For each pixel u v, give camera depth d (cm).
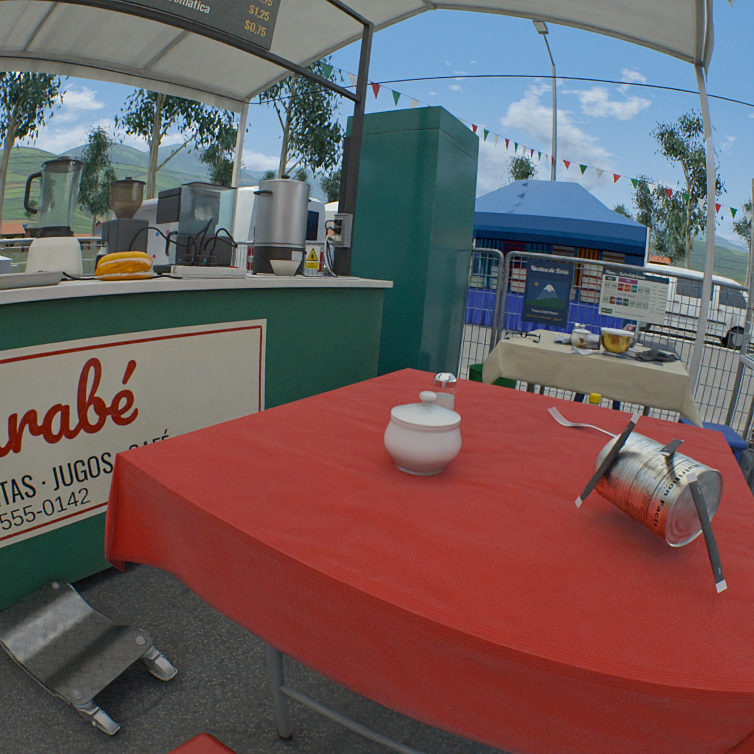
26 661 61.5
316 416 67.7
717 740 15.7
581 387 150.1
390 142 232.2
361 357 201.7
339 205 257.0
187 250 116.5
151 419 116.6
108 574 112.4
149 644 77.8
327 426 63.9
